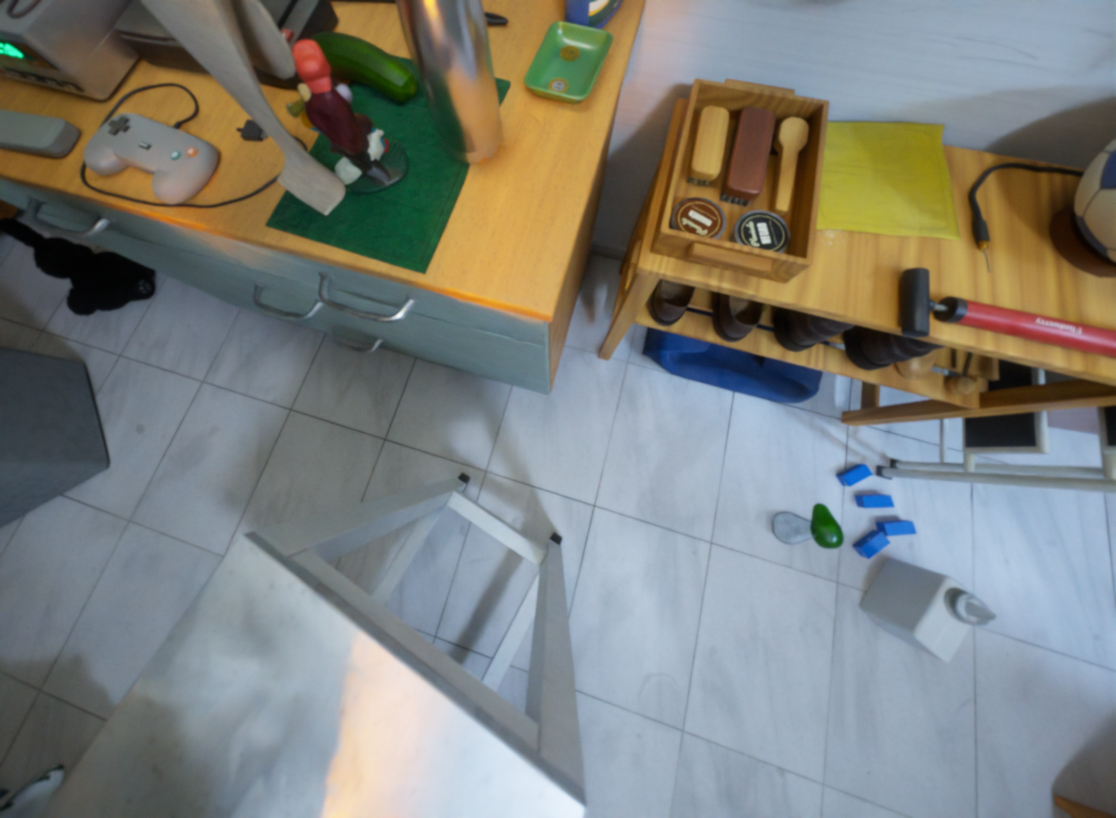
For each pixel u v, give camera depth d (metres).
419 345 0.924
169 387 1.248
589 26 0.509
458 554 1.069
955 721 0.916
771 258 0.529
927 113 0.616
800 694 0.944
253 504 1.133
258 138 0.493
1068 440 1.076
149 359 1.279
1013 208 0.594
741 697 0.948
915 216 0.592
